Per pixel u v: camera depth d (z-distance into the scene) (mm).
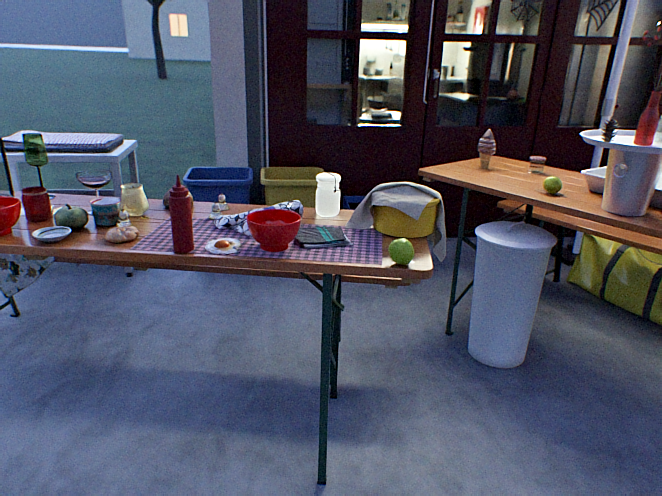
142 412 1993
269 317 2694
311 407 2043
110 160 2809
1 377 2177
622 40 3084
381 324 2660
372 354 2401
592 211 1912
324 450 1643
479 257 2240
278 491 1663
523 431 1956
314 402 2072
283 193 3153
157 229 1601
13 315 2628
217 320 2651
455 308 2846
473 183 2256
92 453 1796
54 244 1467
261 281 3093
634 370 2353
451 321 2546
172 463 1761
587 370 2339
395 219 1580
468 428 1960
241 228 1590
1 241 1476
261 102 3348
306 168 3435
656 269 2746
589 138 1806
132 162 3223
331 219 1744
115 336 2487
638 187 1818
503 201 3110
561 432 1959
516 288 2164
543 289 3104
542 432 1955
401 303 2882
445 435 1921
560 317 2788
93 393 2091
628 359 2434
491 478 1740
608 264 2909
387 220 1595
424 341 2520
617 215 1874
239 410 2016
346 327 2622
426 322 2693
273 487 1677
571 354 2456
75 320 2616
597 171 2226
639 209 1854
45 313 2674
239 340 2481
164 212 1761
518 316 2219
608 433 1964
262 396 2098
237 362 2312
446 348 2468
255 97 3333
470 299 2952
